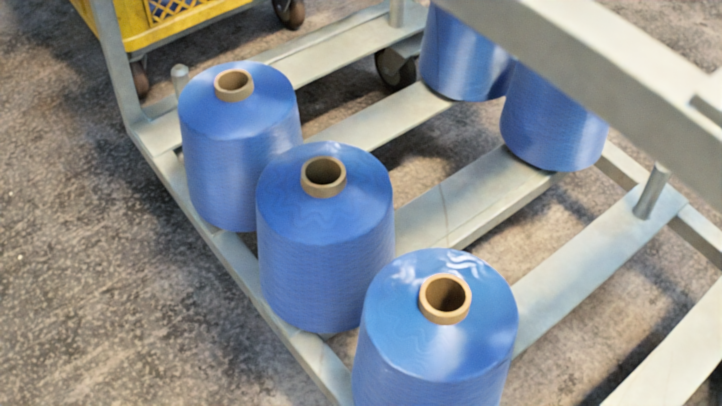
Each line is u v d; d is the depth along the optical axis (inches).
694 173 7.02
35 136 43.32
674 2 56.46
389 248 25.09
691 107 6.75
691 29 53.59
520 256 37.32
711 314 27.30
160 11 39.84
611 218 30.92
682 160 7.09
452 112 45.15
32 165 41.48
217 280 35.95
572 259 29.32
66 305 34.52
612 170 34.07
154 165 33.49
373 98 45.95
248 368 32.53
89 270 36.12
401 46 41.76
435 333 19.88
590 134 30.70
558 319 27.28
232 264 29.20
